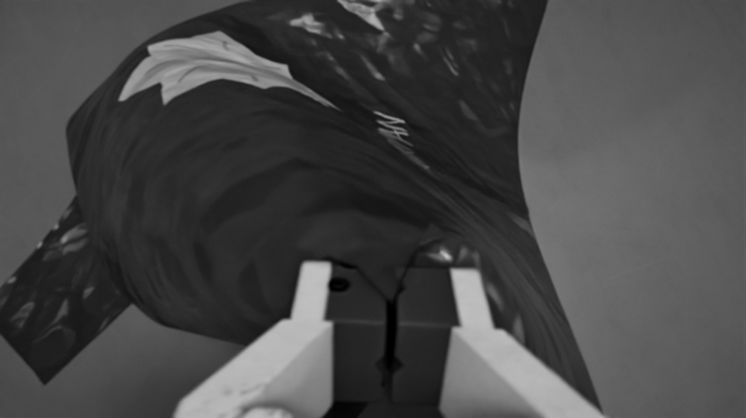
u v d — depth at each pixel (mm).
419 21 311
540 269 245
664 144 326
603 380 301
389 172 140
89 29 338
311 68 286
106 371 301
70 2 341
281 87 202
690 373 302
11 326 303
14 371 300
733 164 324
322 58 293
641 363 303
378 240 99
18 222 316
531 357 74
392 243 99
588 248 314
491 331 79
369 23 305
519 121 328
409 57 311
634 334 306
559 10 342
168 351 303
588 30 339
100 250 240
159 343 304
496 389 73
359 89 295
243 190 126
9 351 302
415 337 82
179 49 236
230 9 290
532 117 329
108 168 207
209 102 177
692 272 312
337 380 87
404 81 308
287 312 112
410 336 82
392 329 87
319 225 102
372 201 113
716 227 317
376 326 81
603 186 321
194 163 150
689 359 303
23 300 305
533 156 324
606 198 320
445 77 317
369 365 85
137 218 172
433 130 301
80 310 305
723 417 298
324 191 113
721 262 313
